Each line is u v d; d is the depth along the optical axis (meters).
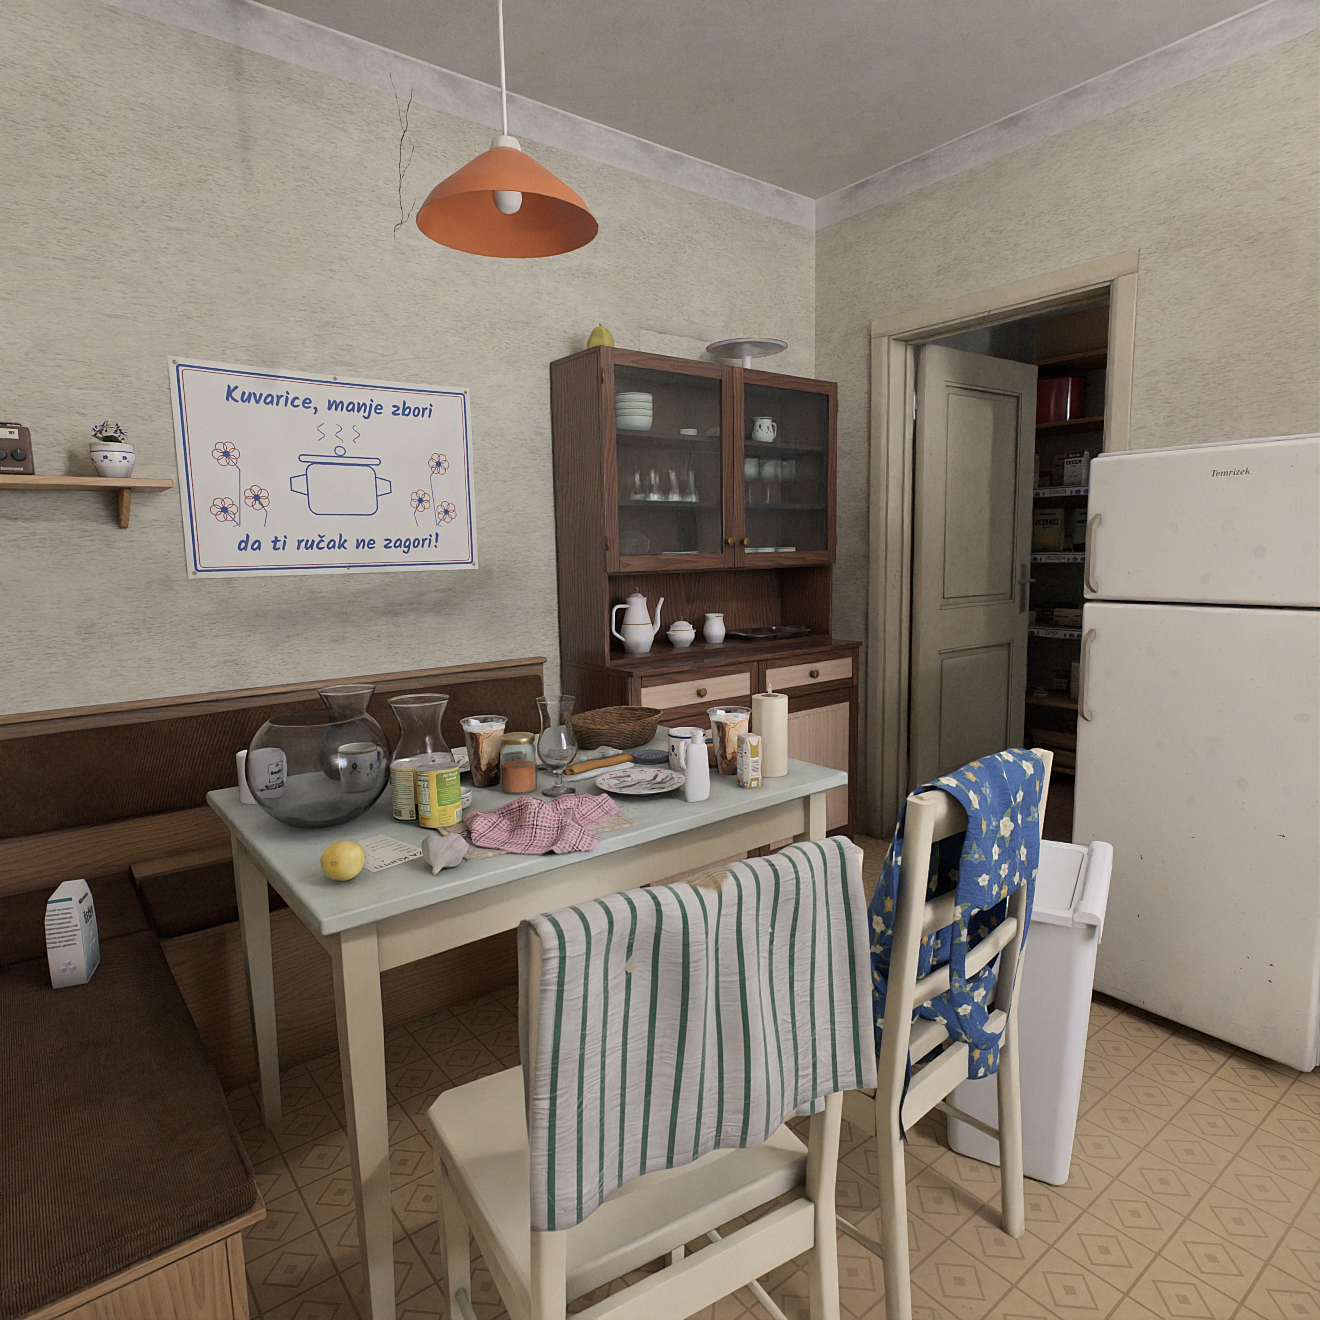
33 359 1.939
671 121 2.798
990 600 3.758
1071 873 1.698
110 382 2.034
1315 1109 1.813
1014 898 1.427
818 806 1.797
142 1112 1.184
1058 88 2.641
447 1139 1.116
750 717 2.908
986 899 1.177
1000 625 3.803
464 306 2.570
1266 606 1.886
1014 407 3.713
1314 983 1.831
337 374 2.358
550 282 2.744
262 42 2.168
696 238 3.099
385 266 2.413
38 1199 1.032
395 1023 2.184
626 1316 0.914
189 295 2.119
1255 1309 1.347
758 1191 1.031
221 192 2.142
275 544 2.293
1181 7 2.249
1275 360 2.291
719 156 3.057
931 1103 1.302
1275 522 1.804
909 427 3.362
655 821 1.499
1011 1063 1.465
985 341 4.316
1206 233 2.389
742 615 3.392
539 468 2.782
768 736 1.755
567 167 2.744
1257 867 1.894
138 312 2.056
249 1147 1.761
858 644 3.217
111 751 2.058
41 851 2.018
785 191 3.354
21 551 1.958
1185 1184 1.610
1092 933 1.503
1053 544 4.185
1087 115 2.607
